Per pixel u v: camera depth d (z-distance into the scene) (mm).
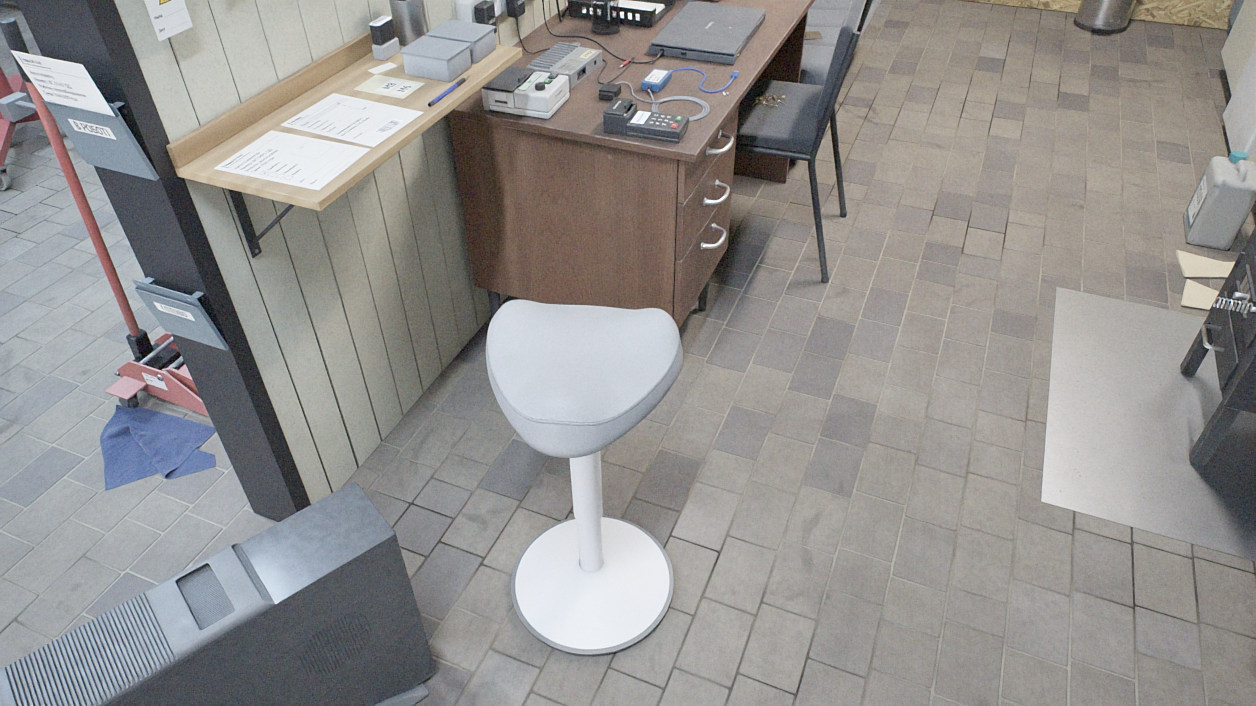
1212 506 2056
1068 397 2346
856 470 2161
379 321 2114
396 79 1706
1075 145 3446
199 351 1717
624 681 1741
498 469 2180
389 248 2075
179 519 2074
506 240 2283
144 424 2321
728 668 1759
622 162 1984
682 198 1981
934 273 2796
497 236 2288
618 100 1962
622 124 1925
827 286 2753
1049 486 2109
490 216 2254
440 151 2173
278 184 1396
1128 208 3080
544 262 2277
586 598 1820
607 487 2130
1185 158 3349
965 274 2793
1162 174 3257
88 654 1269
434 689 1734
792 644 1798
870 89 3879
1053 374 2417
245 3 1500
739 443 2236
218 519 2072
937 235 2966
